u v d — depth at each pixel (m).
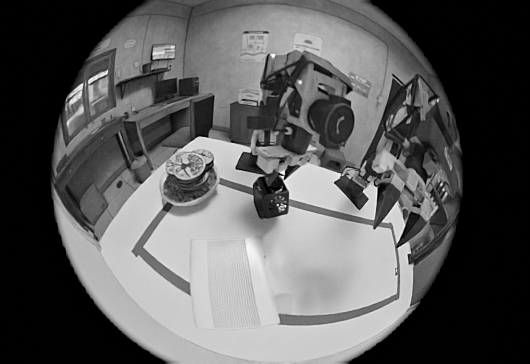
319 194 0.465
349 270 0.242
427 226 0.290
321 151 2.125
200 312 0.131
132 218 0.275
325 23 0.712
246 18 0.945
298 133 0.206
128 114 1.110
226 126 2.375
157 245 0.246
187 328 0.103
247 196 0.423
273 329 0.136
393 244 0.275
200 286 0.176
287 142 0.224
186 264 0.235
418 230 0.061
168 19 0.545
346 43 0.832
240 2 0.665
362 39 0.626
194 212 0.350
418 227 0.062
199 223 0.327
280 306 0.186
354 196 0.453
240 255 0.245
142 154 1.649
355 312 0.128
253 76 1.661
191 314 0.139
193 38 1.253
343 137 0.144
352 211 0.411
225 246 0.256
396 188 0.092
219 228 0.327
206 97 1.006
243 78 1.716
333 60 1.127
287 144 0.226
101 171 0.858
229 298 0.170
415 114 0.071
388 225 0.351
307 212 0.398
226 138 2.244
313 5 0.489
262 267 0.229
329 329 0.110
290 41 1.135
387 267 0.209
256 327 0.124
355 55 0.906
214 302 0.156
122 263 0.157
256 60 1.470
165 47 0.989
